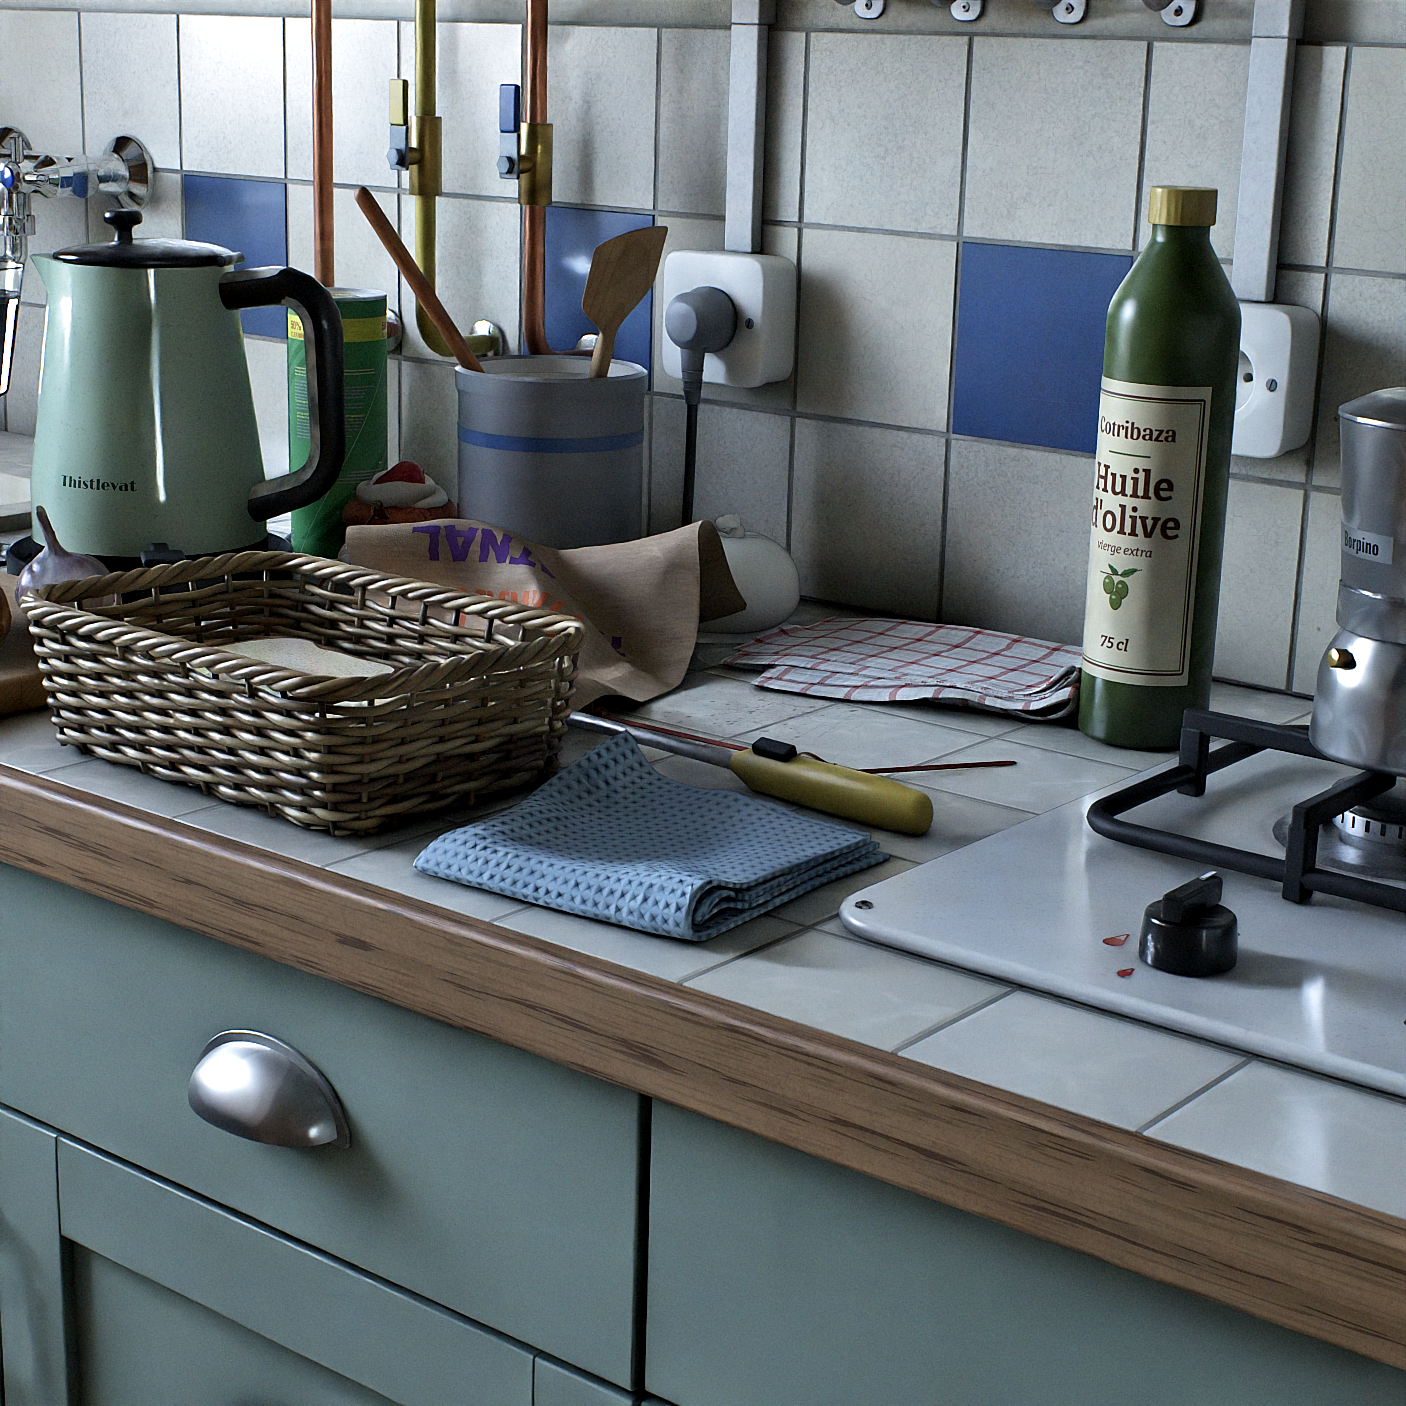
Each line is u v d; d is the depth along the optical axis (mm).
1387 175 1310
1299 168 1340
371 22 1751
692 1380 995
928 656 1429
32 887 1215
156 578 1273
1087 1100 855
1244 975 951
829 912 1032
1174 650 1268
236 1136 1150
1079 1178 831
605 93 1630
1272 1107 854
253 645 1253
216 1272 1180
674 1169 979
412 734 1098
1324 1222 776
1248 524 1398
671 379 1641
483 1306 1064
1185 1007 917
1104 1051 898
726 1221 967
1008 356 1476
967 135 1466
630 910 998
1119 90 1398
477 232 1725
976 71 1453
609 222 1649
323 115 1704
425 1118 1064
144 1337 1242
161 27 1889
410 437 1804
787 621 1549
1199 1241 806
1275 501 1385
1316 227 1340
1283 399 1332
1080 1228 835
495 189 1707
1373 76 1305
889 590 1562
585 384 1482
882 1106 878
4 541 1714
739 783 1208
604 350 1477
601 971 958
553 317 1696
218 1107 1110
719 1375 985
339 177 1800
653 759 1244
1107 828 1086
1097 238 1424
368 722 1079
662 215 1621
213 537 1543
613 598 1450
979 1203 859
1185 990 934
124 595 1515
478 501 1515
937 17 1471
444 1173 1063
